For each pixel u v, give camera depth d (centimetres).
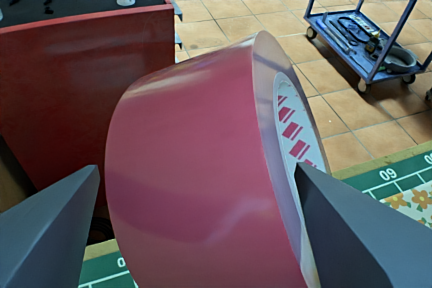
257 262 8.5
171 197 9.1
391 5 282.5
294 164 17.5
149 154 9.6
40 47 65.8
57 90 75.7
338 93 199.1
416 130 186.0
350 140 175.8
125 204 9.7
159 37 74.9
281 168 9.3
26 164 90.4
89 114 85.1
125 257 9.8
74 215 8.1
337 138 175.7
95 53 72.0
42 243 6.3
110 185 10.0
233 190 8.4
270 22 241.5
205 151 8.8
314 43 230.2
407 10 151.6
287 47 223.8
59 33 65.2
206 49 213.2
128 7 70.1
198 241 8.9
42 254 6.3
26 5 67.6
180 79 10.7
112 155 10.2
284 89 14.7
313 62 216.1
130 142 10.1
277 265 8.3
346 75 211.0
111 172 10.1
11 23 63.1
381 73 195.6
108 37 70.2
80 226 8.5
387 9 276.4
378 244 6.3
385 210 7.6
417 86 212.1
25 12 65.9
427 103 202.4
